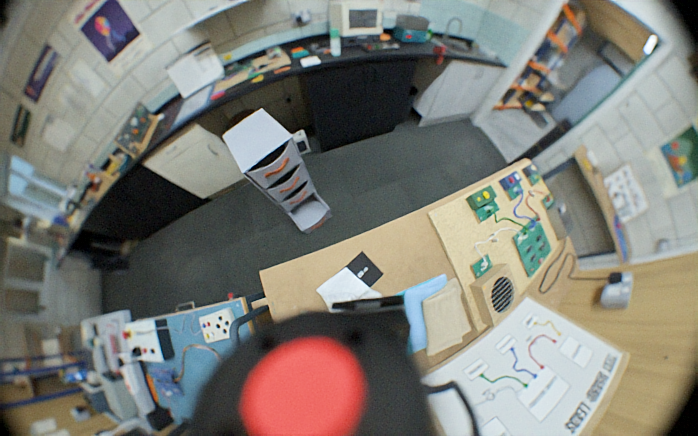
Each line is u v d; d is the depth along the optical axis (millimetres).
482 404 131
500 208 369
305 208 1384
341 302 141
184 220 1449
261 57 845
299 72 728
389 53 748
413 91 1400
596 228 497
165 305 1115
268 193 863
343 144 1580
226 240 1338
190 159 911
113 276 1224
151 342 269
